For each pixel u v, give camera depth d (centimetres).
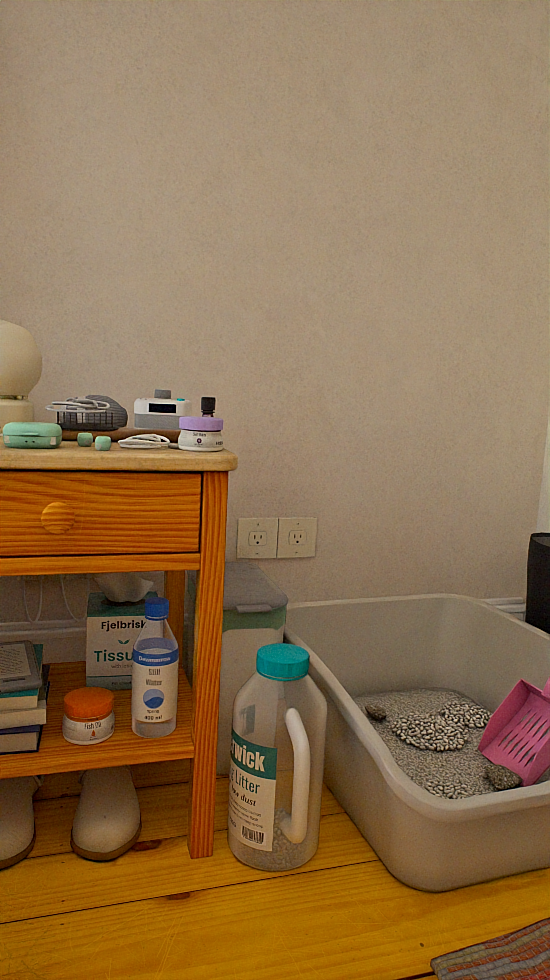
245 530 139.3
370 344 141.3
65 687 109.5
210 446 89.9
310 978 78.2
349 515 146.1
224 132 126.5
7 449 81.8
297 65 128.4
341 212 135.2
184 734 97.1
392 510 148.9
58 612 131.7
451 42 136.1
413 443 147.8
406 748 120.8
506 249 146.8
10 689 91.4
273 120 128.7
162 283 127.6
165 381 130.6
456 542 154.8
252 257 131.6
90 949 80.5
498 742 119.2
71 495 83.6
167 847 98.5
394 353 143.2
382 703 136.8
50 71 116.8
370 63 132.2
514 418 154.0
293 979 77.9
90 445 89.5
